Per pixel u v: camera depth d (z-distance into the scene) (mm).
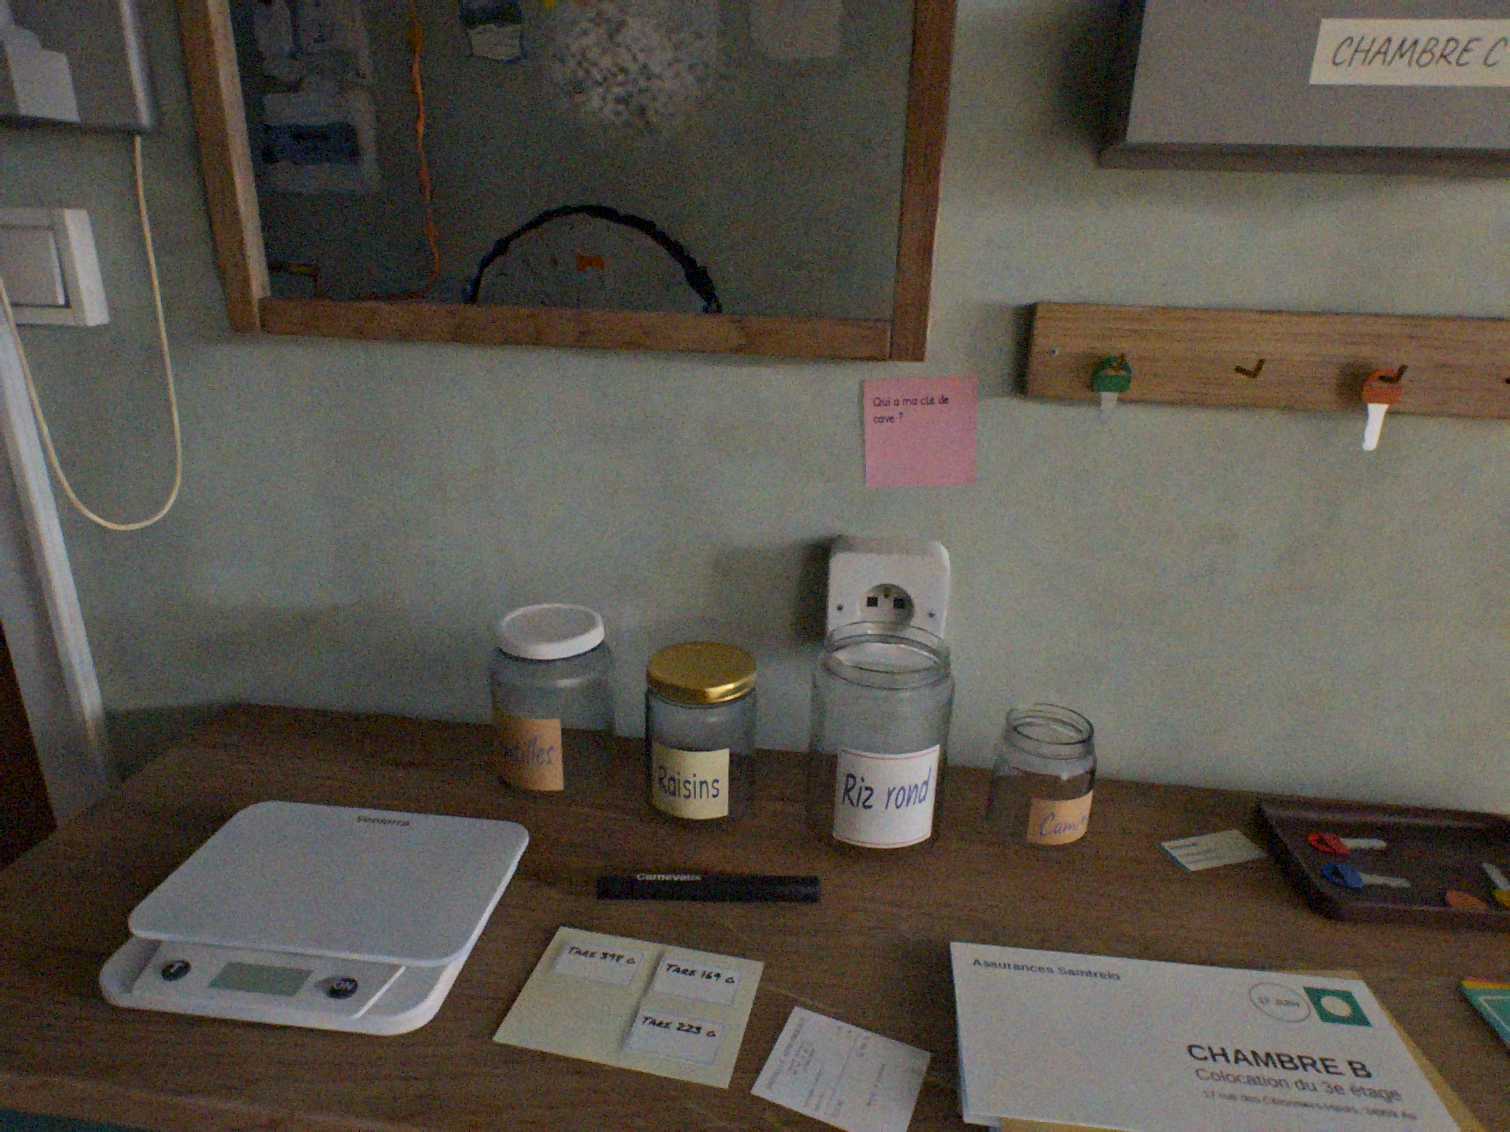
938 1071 465
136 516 764
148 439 739
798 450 678
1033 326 616
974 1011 488
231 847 574
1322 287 601
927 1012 499
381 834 590
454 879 552
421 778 693
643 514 710
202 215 674
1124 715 717
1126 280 614
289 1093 443
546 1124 432
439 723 768
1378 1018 491
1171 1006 495
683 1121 435
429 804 663
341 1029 470
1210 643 689
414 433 710
